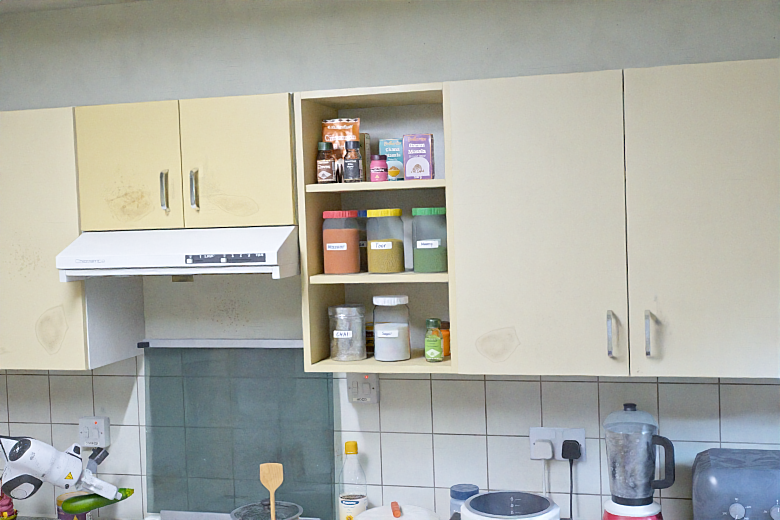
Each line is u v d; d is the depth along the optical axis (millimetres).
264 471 2505
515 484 2648
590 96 2226
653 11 2488
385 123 2681
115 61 2892
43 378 3016
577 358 2266
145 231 2544
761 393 2470
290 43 2747
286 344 2750
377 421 2741
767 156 2135
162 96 2859
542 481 2628
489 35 2599
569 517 2614
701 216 2177
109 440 2959
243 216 2465
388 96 2441
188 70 2833
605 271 2239
